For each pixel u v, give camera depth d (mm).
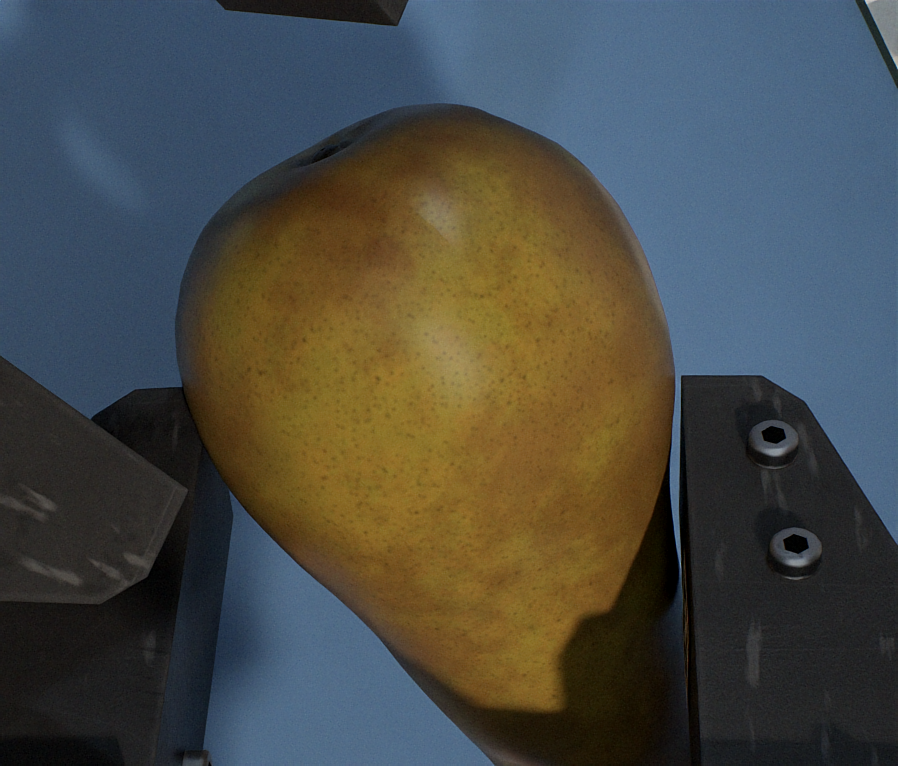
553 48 557
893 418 542
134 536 237
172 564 285
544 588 287
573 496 279
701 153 552
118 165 560
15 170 561
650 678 302
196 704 293
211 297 283
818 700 260
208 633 302
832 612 268
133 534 237
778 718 258
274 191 283
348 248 271
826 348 545
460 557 280
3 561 224
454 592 284
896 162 549
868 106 551
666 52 556
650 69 555
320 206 275
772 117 552
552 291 271
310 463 276
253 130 559
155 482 238
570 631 292
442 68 558
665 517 297
